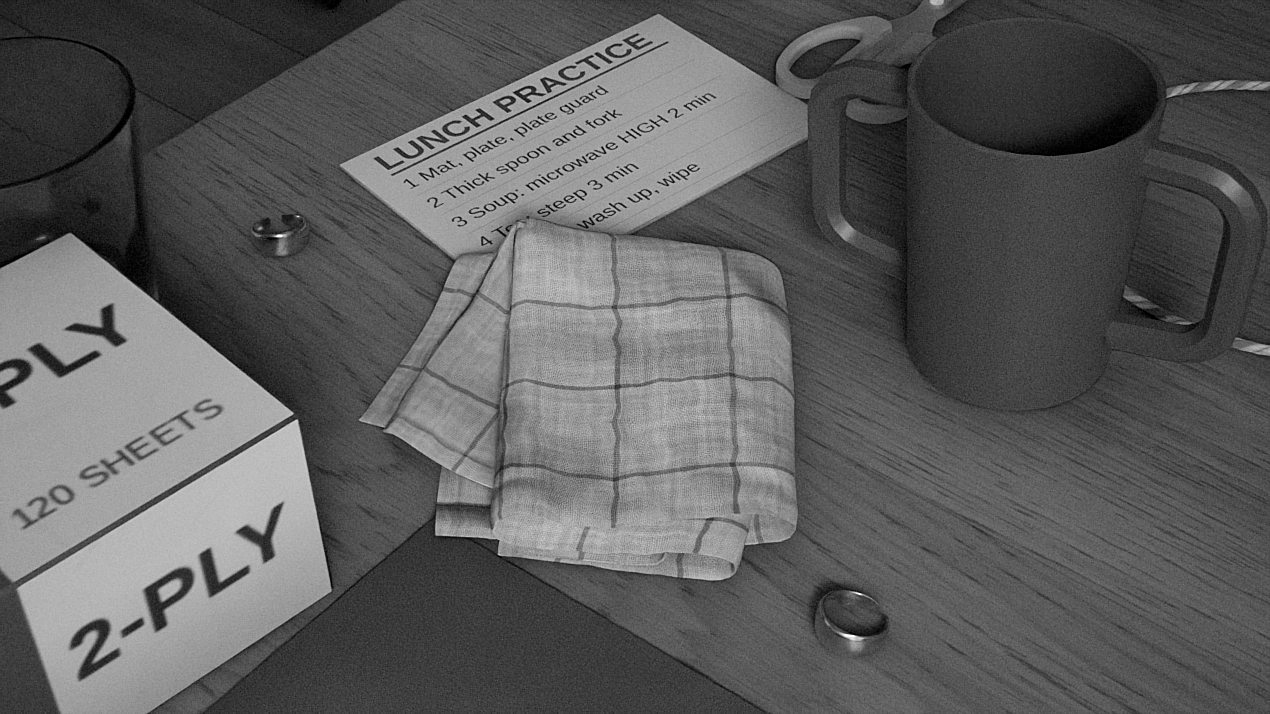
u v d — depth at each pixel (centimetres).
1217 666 55.2
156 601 53.6
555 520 58.4
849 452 62.1
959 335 61.7
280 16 223.0
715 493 58.8
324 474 62.3
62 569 50.6
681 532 58.3
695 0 82.0
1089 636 56.2
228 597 55.5
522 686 55.5
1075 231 58.0
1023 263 58.8
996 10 80.5
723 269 65.4
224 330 67.6
